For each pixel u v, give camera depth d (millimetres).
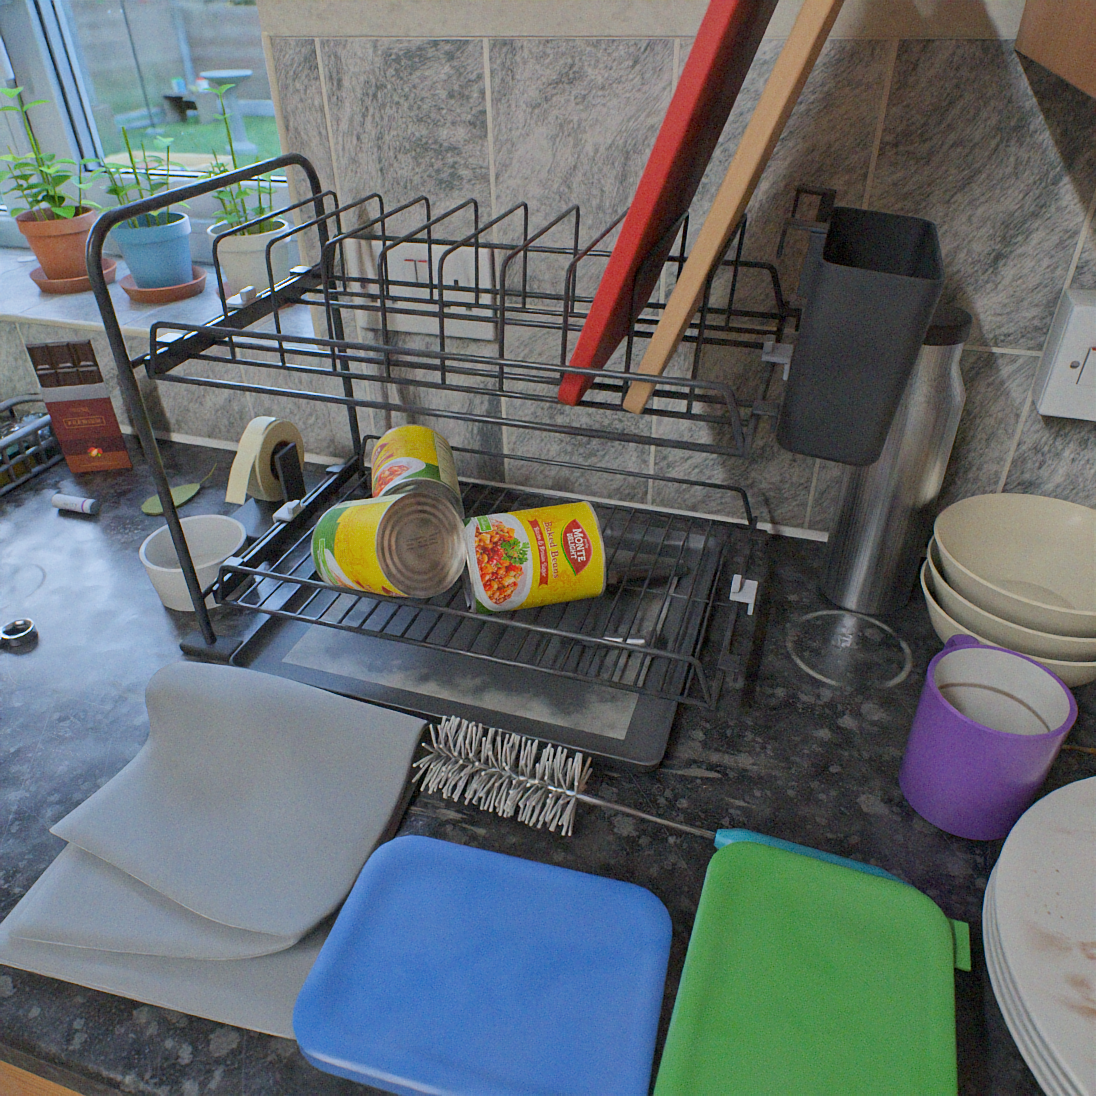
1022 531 676
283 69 735
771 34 610
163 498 609
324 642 697
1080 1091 374
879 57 597
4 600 756
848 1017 387
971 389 699
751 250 694
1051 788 564
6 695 655
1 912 502
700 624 711
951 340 590
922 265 523
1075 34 404
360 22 694
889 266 560
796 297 703
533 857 527
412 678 659
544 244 746
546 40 658
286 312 989
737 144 655
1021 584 666
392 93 717
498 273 776
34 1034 443
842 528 695
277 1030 436
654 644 663
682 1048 374
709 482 823
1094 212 607
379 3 682
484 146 717
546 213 731
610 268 445
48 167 1001
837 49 603
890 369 462
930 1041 374
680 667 662
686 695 579
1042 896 456
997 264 644
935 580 628
